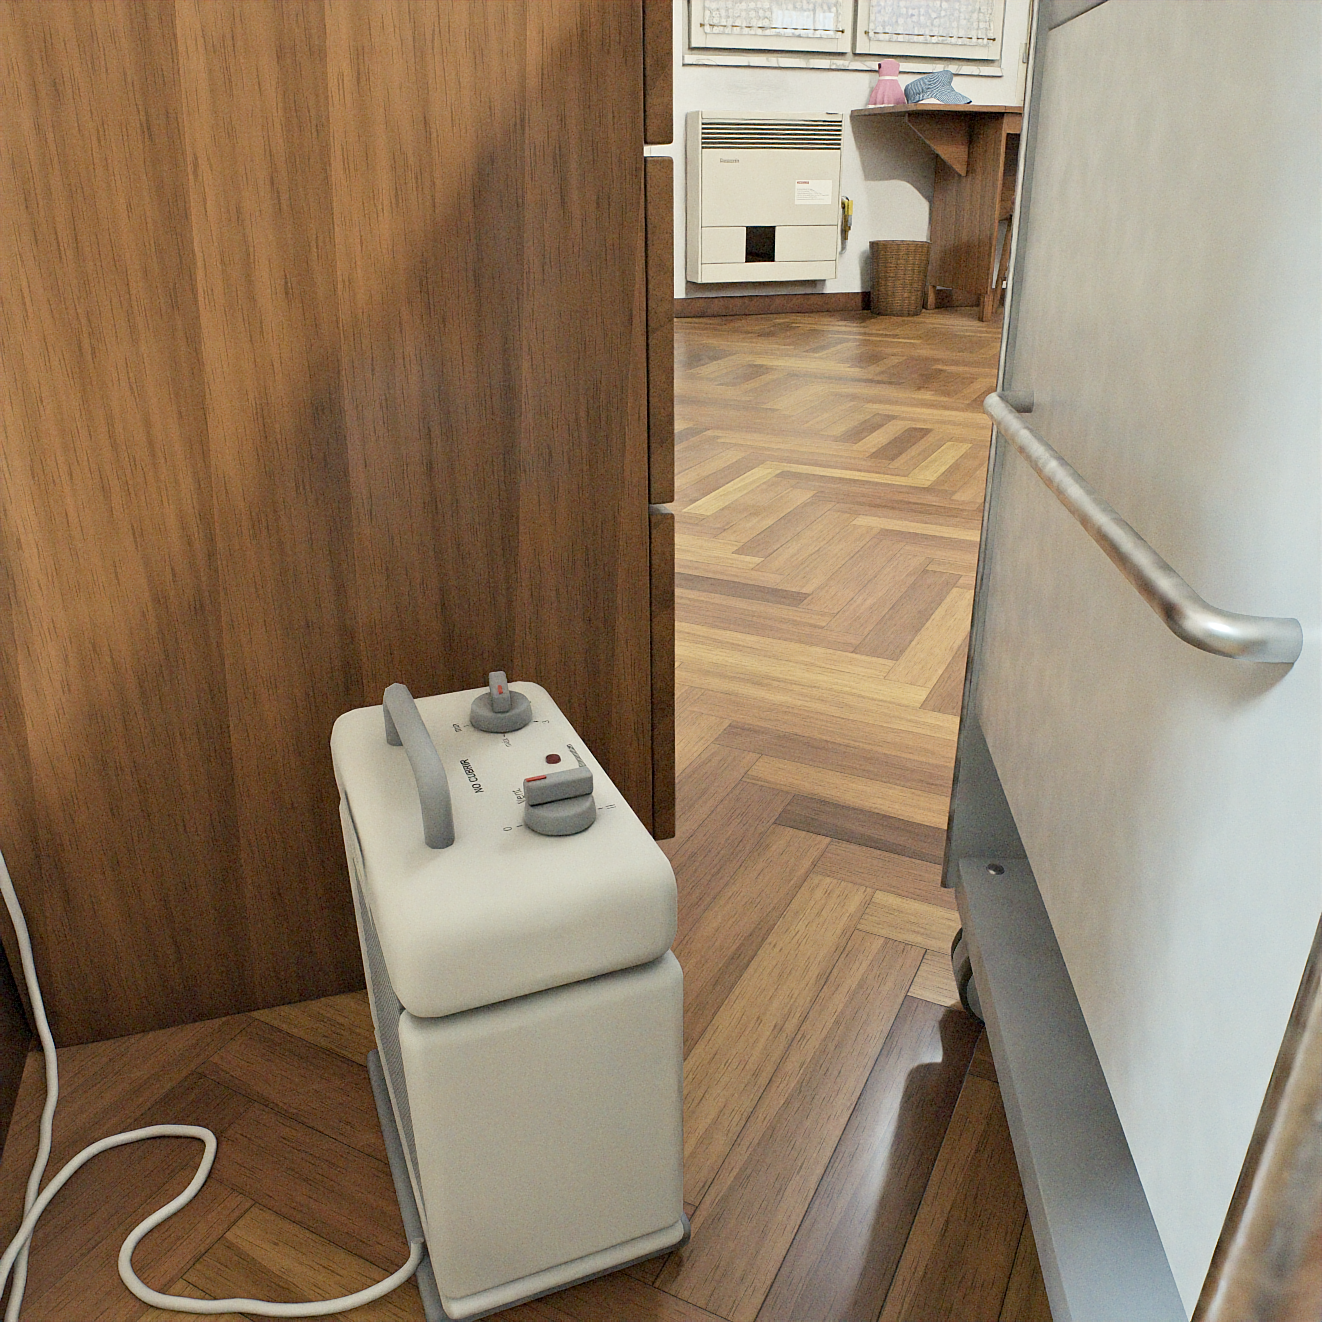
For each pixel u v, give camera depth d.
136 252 0.548
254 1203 0.599
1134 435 0.385
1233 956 0.290
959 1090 0.675
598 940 0.454
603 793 0.513
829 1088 0.678
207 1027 0.727
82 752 0.637
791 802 0.990
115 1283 0.551
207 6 0.516
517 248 0.607
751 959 0.792
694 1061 0.701
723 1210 0.597
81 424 0.570
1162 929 0.343
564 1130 0.488
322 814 0.701
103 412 0.572
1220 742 0.305
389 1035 0.561
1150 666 0.363
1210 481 0.317
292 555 0.633
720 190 4.001
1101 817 0.411
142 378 0.572
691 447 2.259
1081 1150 0.490
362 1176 0.617
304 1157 0.629
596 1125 0.495
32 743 0.626
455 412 0.631
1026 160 0.542
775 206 4.088
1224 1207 0.286
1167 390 0.353
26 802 0.637
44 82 0.507
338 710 0.678
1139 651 0.375
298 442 0.610
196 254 0.557
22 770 0.630
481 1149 0.474
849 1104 0.666
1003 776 0.580
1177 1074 0.325
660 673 0.744
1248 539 0.290
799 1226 0.587
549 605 0.695
